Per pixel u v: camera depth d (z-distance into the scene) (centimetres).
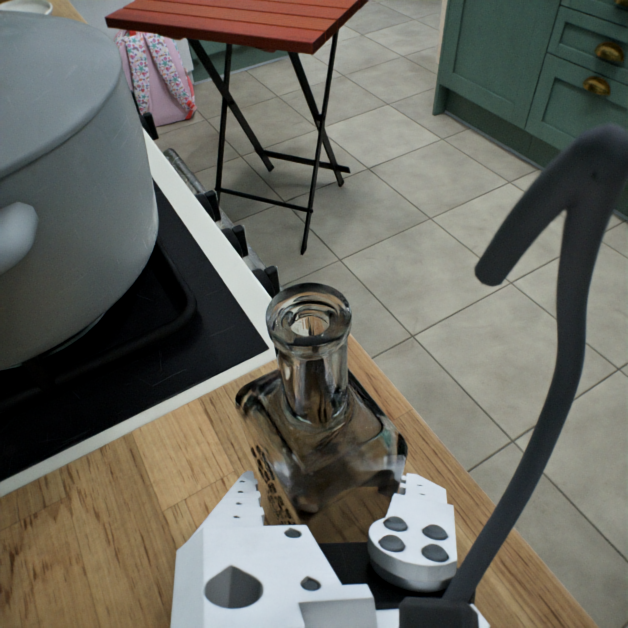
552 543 108.6
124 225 29.3
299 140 225.6
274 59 283.3
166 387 32.3
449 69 213.5
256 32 118.2
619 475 117.7
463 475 26.6
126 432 30.4
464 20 197.1
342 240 178.7
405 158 211.6
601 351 141.3
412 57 278.3
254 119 240.6
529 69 180.0
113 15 131.1
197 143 228.4
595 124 167.7
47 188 23.5
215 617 9.3
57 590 23.9
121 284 30.9
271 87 262.4
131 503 26.5
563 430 126.0
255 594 10.6
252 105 250.2
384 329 150.6
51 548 25.2
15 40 26.7
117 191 27.7
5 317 25.6
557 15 162.9
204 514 25.9
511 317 151.2
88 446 29.9
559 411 7.4
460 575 8.1
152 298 37.7
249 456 27.9
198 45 146.0
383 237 178.6
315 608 9.9
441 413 130.9
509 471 119.7
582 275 5.4
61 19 31.5
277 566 11.1
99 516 26.1
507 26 181.5
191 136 232.8
